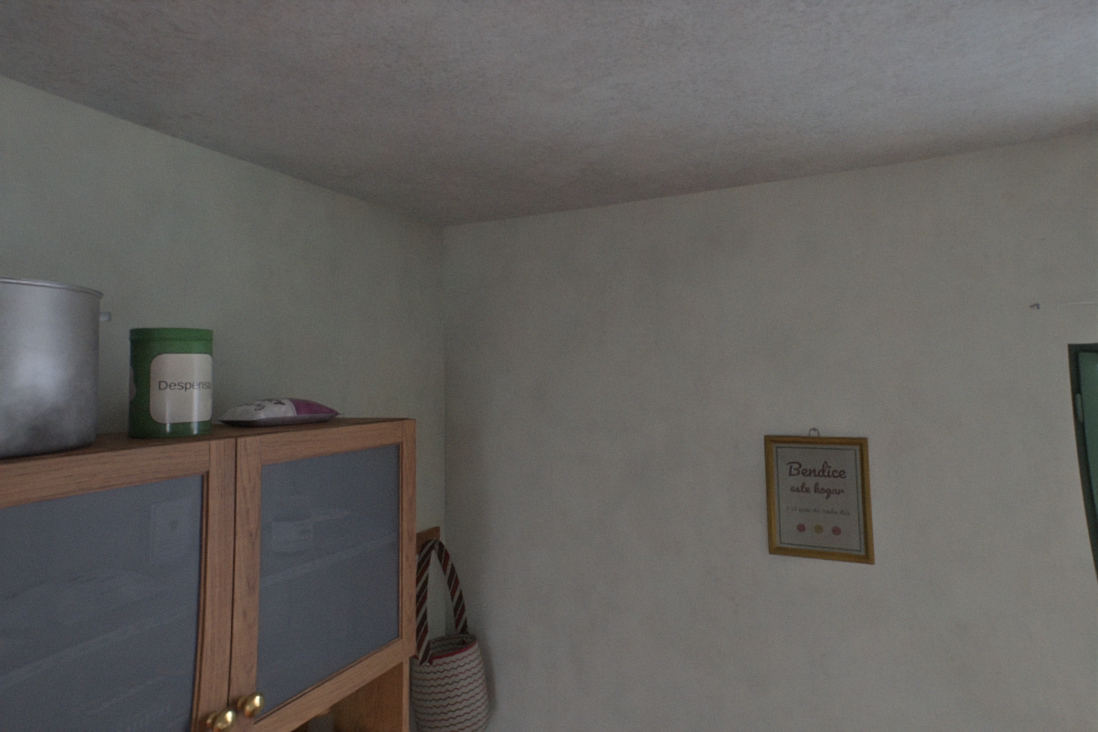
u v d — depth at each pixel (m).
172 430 1.116
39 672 0.881
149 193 1.388
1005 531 1.592
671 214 1.947
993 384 1.608
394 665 1.425
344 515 1.320
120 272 1.330
